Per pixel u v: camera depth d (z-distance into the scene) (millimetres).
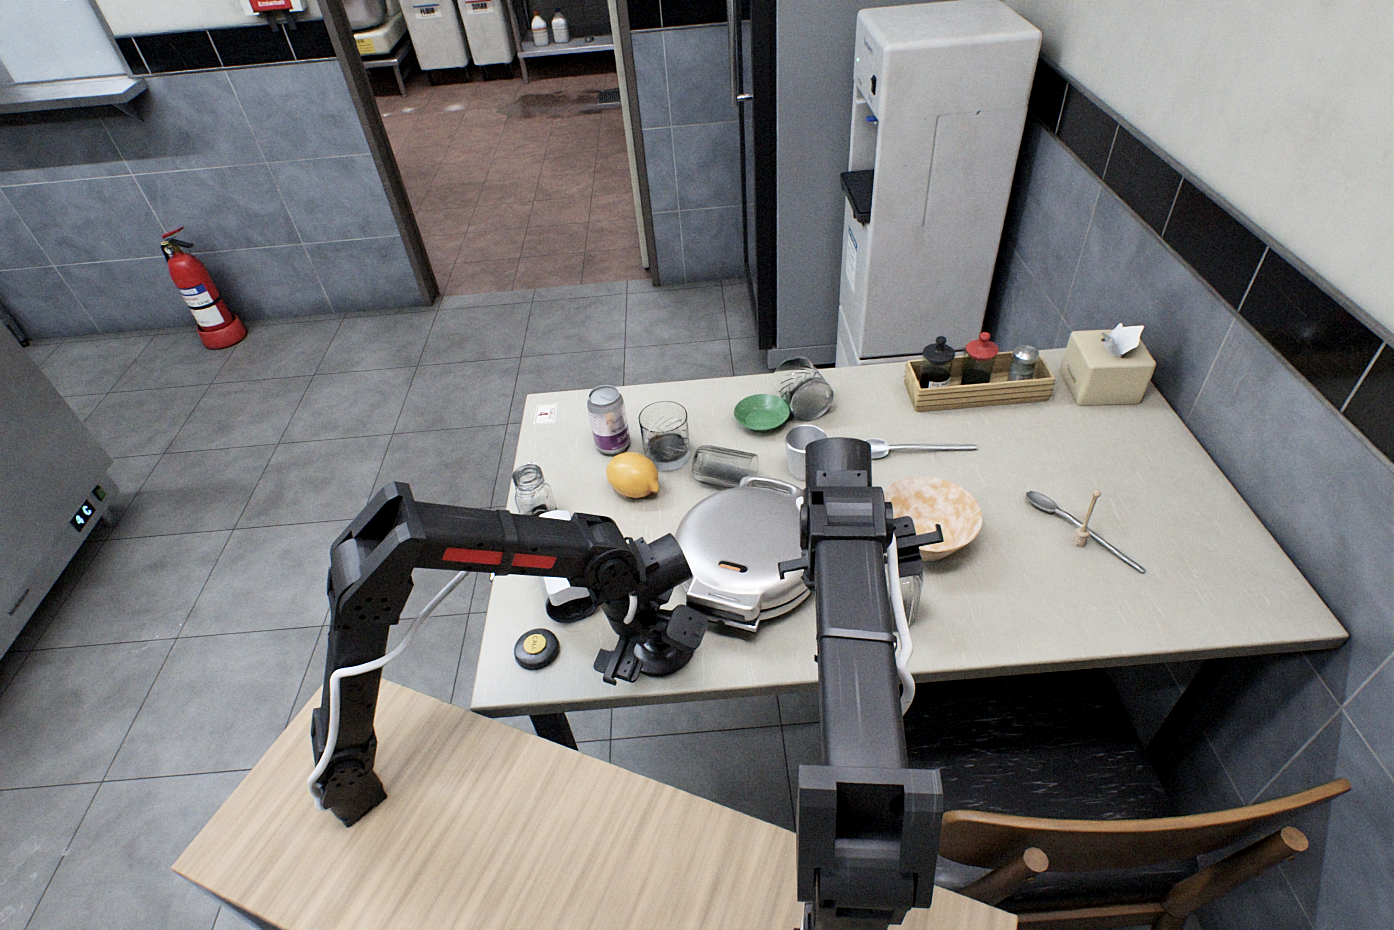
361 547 753
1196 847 923
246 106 2730
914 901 499
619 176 4146
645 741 1805
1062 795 1200
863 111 2065
